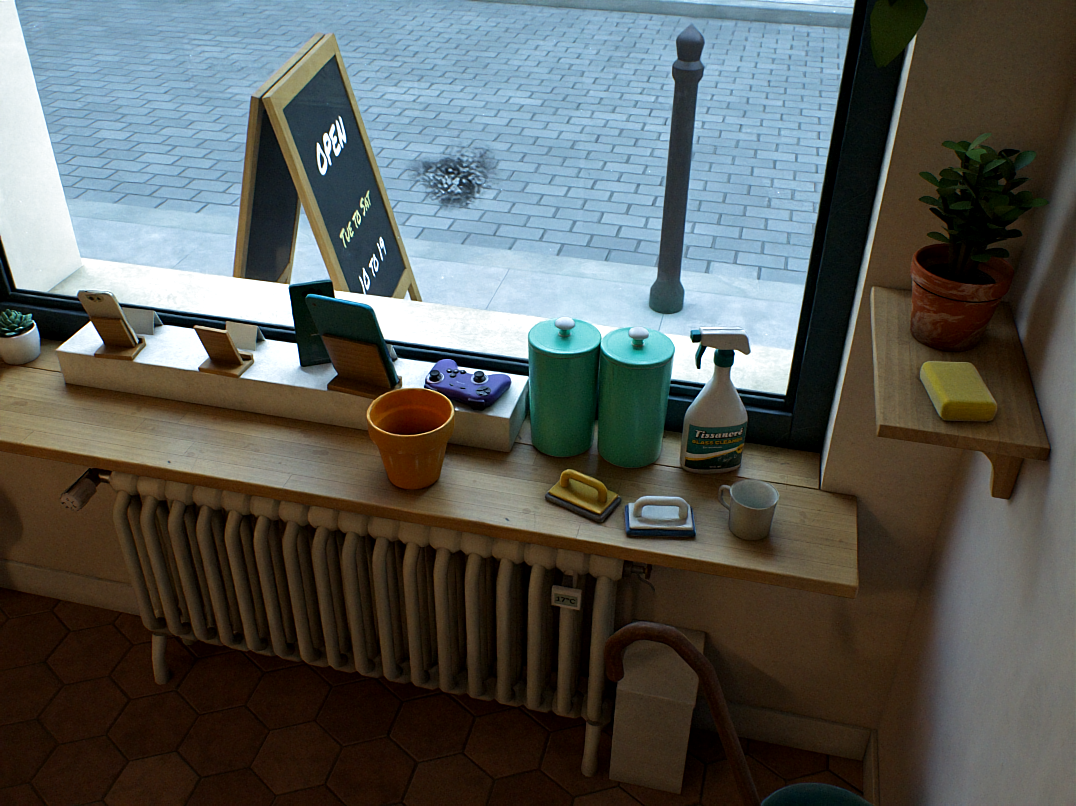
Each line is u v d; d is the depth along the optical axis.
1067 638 1.030
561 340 1.700
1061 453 1.135
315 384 1.840
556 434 1.763
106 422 1.864
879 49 1.066
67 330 2.083
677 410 1.840
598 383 1.868
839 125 1.519
